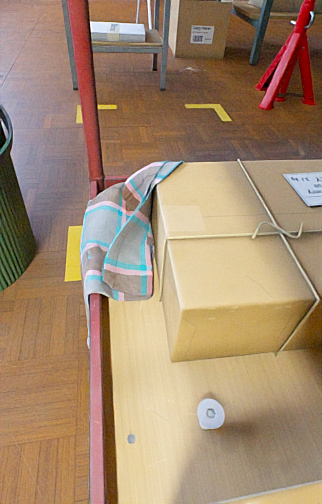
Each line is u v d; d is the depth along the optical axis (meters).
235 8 1.903
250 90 1.480
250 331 0.290
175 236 0.304
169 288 0.305
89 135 0.449
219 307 0.251
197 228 0.315
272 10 1.792
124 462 0.262
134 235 0.399
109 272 0.371
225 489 0.253
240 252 0.294
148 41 1.311
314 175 0.394
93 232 0.412
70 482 0.400
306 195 0.362
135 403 0.295
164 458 0.265
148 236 0.408
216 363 0.327
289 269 0.282
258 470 0.263
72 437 0.436
